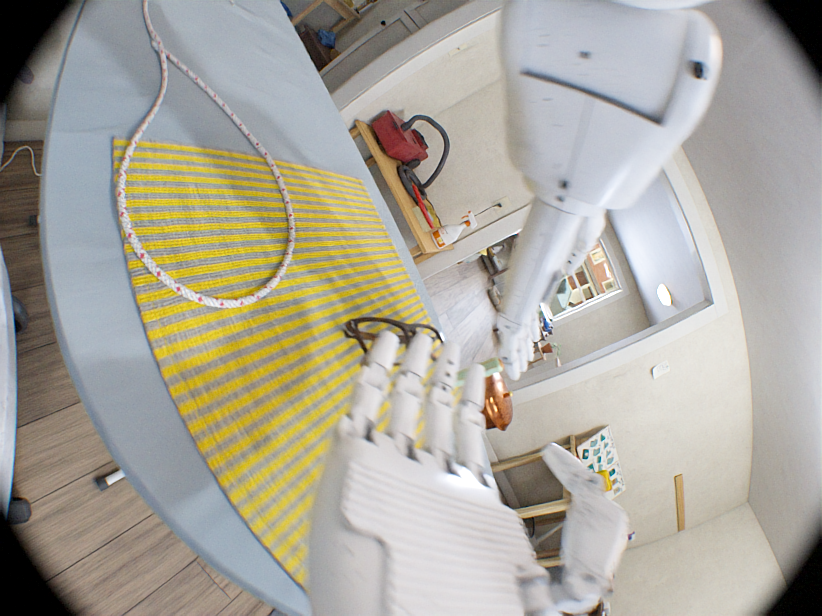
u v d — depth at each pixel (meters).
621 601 1.526
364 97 1.450
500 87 1.786
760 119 0.612
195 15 0.188
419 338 0.187
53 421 0.393
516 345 0.239
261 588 0.097
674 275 2.606
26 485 0.247
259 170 0.216
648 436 1.853
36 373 0.387
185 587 0.478
